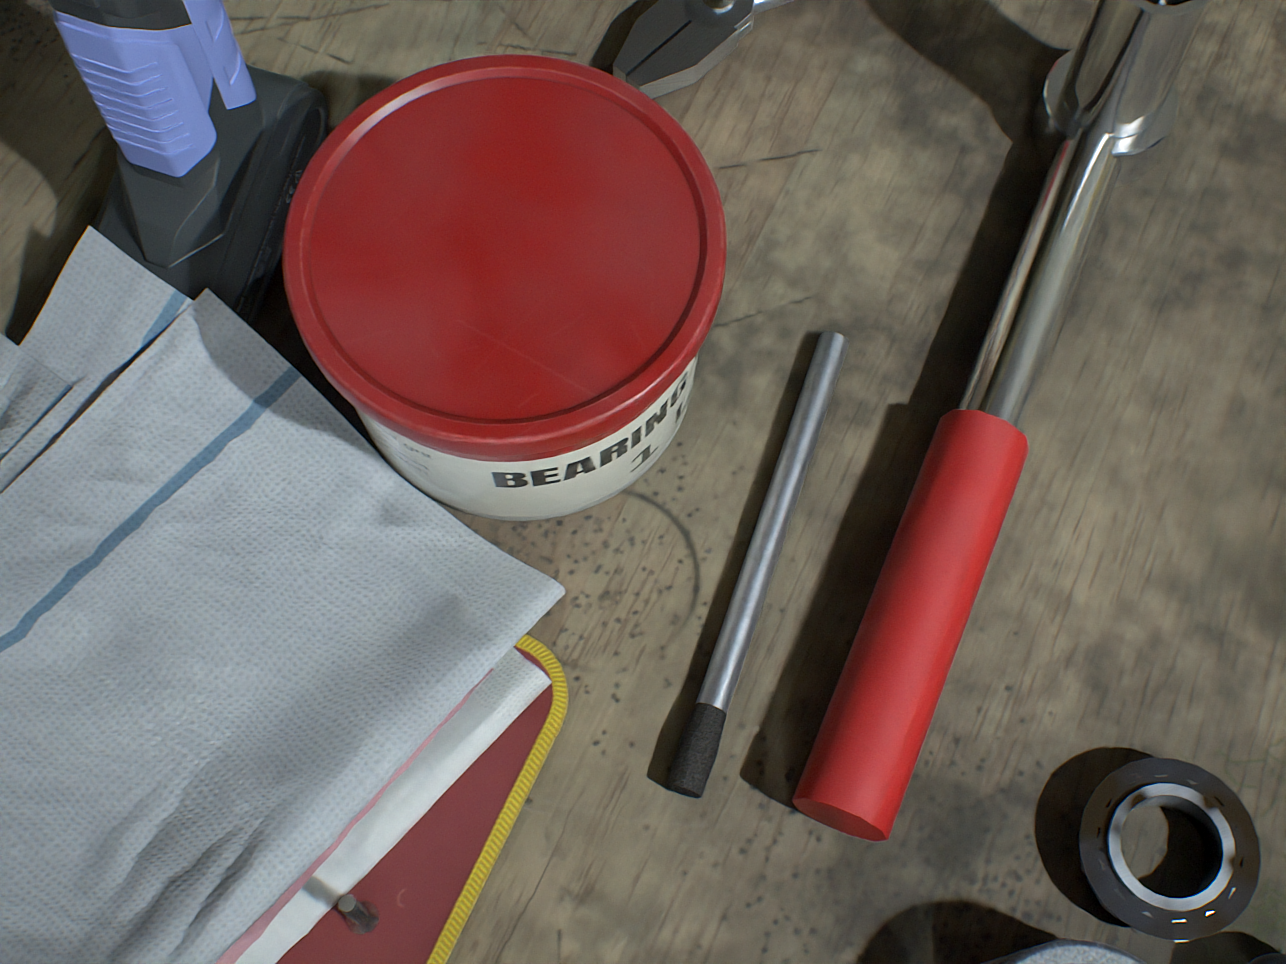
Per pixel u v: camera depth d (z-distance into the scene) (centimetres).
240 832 44.1
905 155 54.6
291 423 49.8
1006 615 48.8
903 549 47.2
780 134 54.9
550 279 44.6
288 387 49.8
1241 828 45.2
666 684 48.1
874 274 53.0
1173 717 47.7
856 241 53.5
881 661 45.6
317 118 51.7
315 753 45.0
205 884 43.4
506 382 43.5
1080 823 45.4
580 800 46.8
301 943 45.0
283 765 45.0
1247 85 55.7
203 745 45.7
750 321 52.4
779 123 55.1
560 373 43.6
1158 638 48.6
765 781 47.0
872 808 44.3
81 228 53.6
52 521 48.1
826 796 44.3
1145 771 45.8
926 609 46.1
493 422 42.9
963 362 51.9
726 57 56.1
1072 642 48.5
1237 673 48.2
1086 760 47.2
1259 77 55.8
